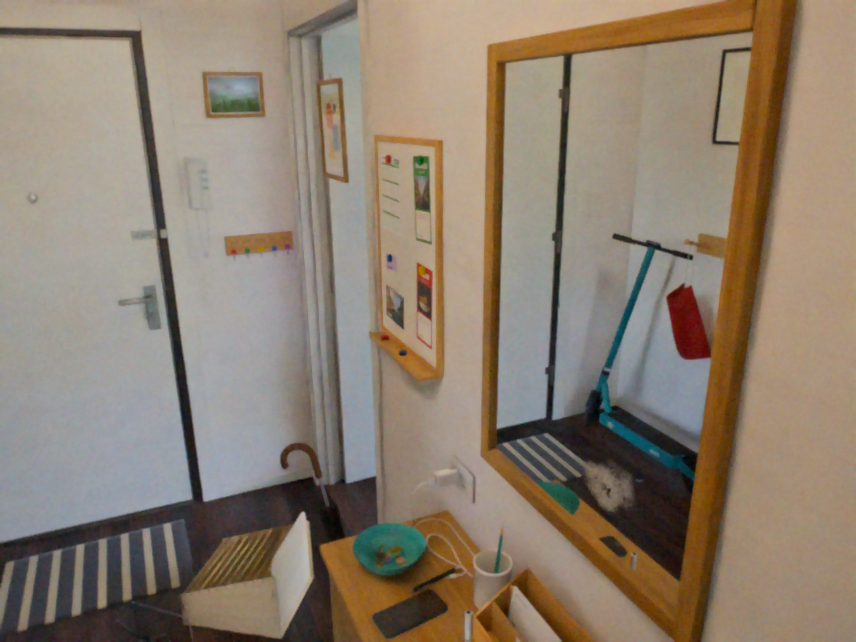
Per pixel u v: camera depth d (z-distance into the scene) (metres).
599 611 1.142
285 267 2.990
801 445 0.729
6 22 2.304
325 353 3.052
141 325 2.803
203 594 2.316
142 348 2.831
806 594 0.748
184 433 3.013
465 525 1.636
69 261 2.618
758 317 0.759
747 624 0.835
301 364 3.156
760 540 0.799
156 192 2.677
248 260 2.911
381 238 1.885
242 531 2.908
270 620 2.291
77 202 2.571
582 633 1.130
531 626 1.204
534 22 1.083
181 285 2.810
